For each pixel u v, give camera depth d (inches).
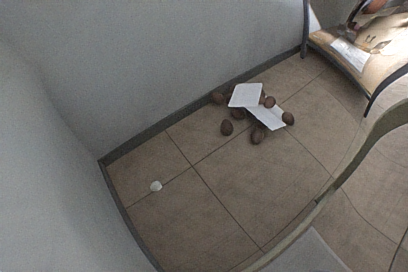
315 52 51.50
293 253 17.83
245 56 40.39
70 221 11.75
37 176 9.66
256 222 28.25
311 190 29.64
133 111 32.97
